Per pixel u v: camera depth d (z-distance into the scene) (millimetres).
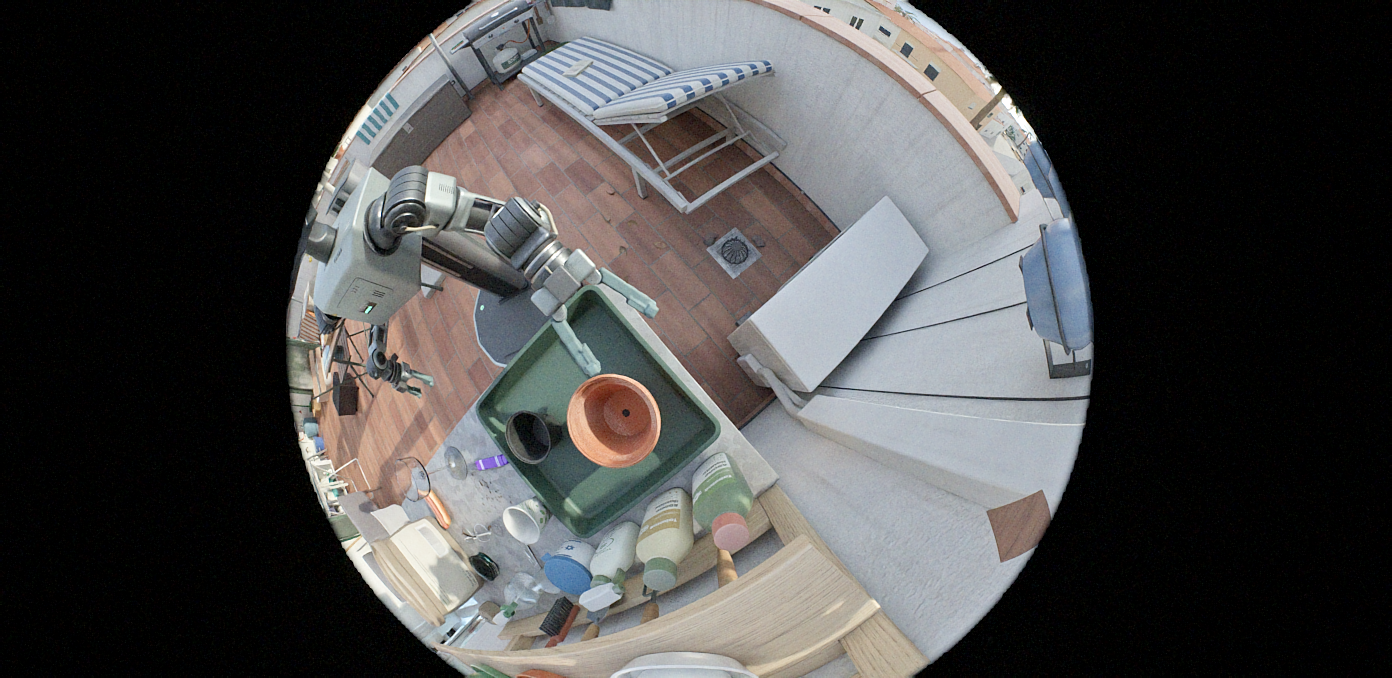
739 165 1499
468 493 522
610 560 385
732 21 679
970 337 425
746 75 750
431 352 1398
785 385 967
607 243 1452
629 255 1447
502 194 1488
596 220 1464
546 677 107
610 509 503
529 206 322
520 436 490
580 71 1160
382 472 1298
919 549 204
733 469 432
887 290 836
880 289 836
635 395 537
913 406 464
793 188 1432
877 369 735
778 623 136
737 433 543
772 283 1437
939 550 176
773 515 436
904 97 505
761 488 533
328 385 1284
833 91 727
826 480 513
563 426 538
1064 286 78
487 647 374
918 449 296
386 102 643
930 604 118
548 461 531
